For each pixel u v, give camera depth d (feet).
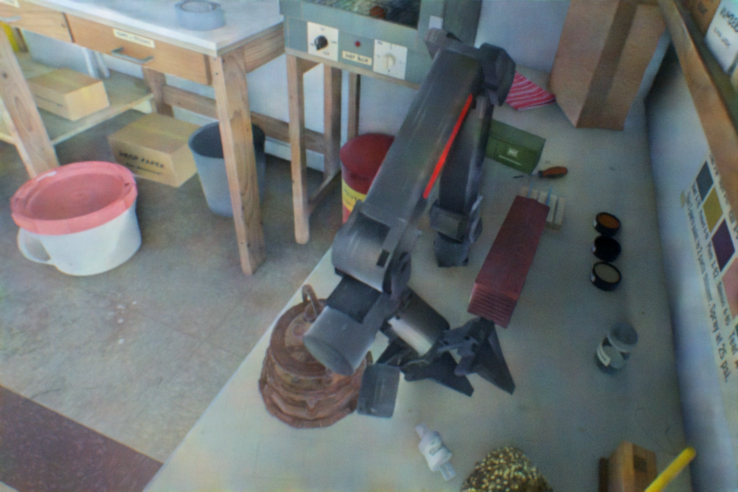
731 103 1.373
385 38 3.981
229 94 4.060
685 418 2.112
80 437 3.769
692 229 2.673
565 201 3.266
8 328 4.420
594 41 3.909
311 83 6.428
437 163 1.536
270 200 6.445
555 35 5.070
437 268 2.574
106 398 4.035
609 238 2.905
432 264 2.593
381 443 1.781
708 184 2.634
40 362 4.205
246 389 1.874
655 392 2.133
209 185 5.730
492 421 1.915
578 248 2.880
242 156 4.504
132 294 4.908
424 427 1.802
